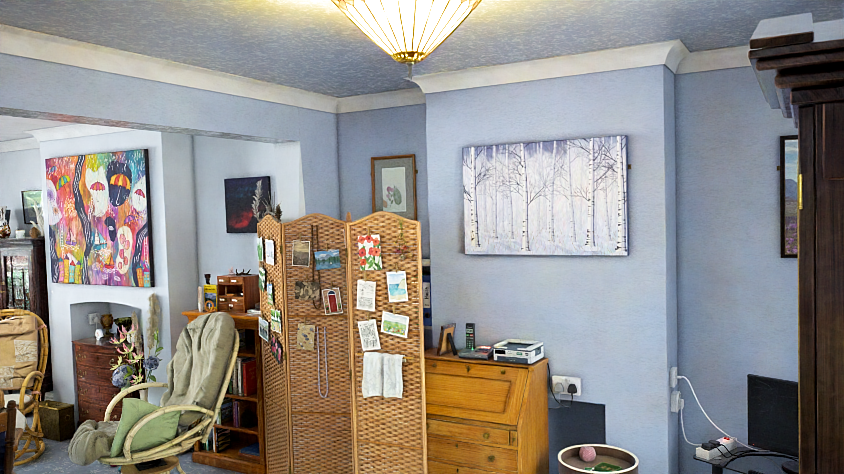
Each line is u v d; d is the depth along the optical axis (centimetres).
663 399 339.3
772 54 93.8
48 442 559.0
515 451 333.6
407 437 340.7
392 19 196.8
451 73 378.4
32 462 513.8
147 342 528.2
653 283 338.7
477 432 343.2
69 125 546.7
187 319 529.5
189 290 531.2
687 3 262.0
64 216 564.1
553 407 401.3
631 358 345.9
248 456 486.7
